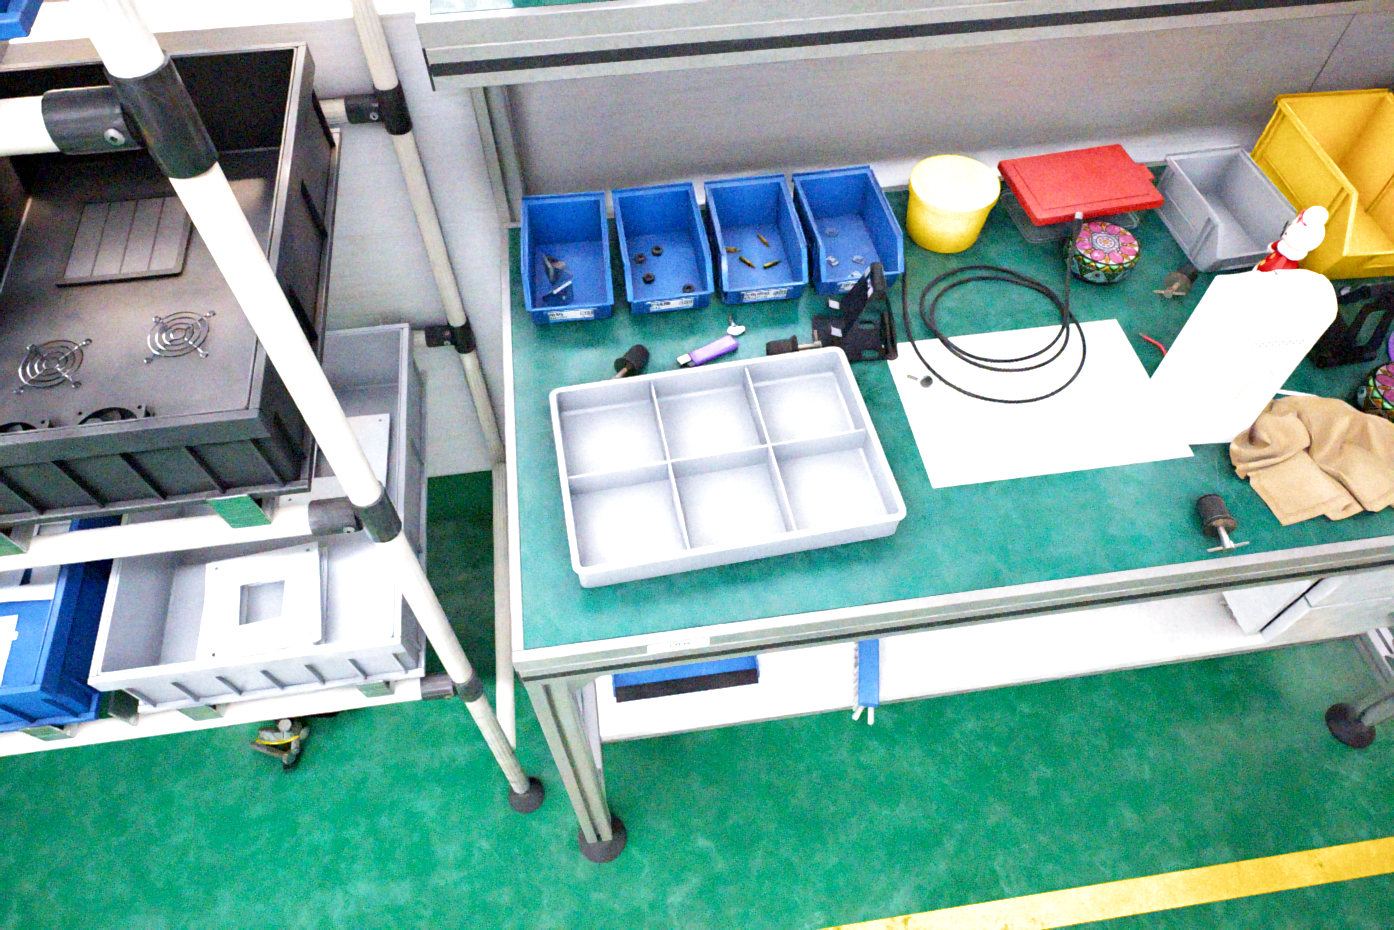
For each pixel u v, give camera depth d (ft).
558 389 3.308
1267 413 3.244
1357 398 3.396
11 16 1.432
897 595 2.972
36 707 3.367
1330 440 3.223
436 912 4.754
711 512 3.145
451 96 3.708
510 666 4.818
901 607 2.946
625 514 3.142
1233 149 3.962
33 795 5.108
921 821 5.010
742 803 5.069
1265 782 5.125
